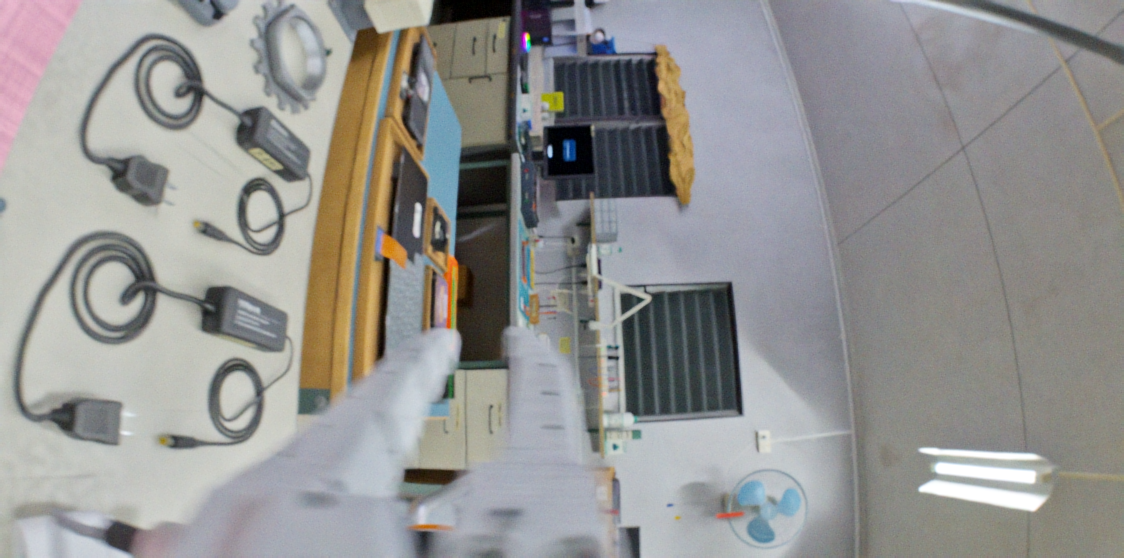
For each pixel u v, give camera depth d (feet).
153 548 0.169
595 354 8.477
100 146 0.684
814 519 7.446
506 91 7.296
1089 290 3.038
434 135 2.570
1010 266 4.174
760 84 9.703
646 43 10.151
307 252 1.553
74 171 0.626
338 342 1.551
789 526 6.743
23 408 0.495
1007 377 4.233
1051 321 3.562
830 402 7.945
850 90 7.393
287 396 1.390
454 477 6.875
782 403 8.018
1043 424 3.607
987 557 4.170
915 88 5.563
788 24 9.419
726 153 9.302
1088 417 2.995
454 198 2.999
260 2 1.161
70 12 0.541
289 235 1.439
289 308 1.433
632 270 8.813
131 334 0.777
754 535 6.799
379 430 0.275
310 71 1.476
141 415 0.795
